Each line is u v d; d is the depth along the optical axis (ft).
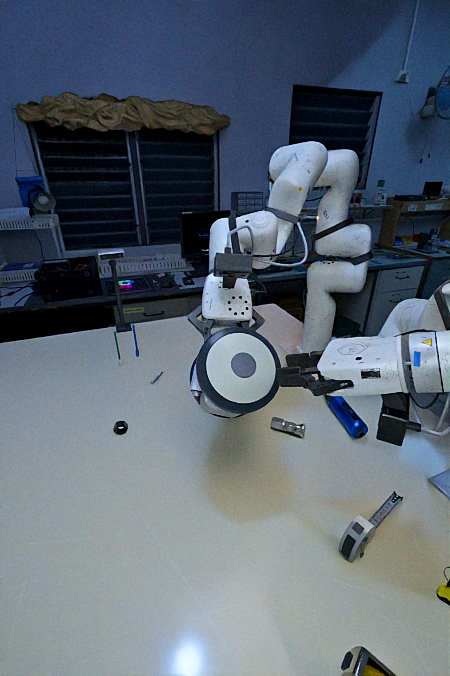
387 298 8.392
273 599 1.509
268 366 1.731
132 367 3.367
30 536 1.783
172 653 1.342
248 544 1.735
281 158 2.547
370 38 7.490
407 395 1.490
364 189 9.106
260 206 7.861
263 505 1.940
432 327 1.749
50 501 1.975
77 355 3.603
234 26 6.576
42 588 1.557
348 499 1.973
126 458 2.272
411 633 1.397
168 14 6.171
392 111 8.416
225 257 1.802
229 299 2.014
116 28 6.022
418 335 1.281
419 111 8.656
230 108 7.189
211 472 2.159
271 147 7.833
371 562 1.652
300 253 9.053
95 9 5.824
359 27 7.317
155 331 4.156
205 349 1.708
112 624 1.430
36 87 6.021
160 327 4.267
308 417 2.648
